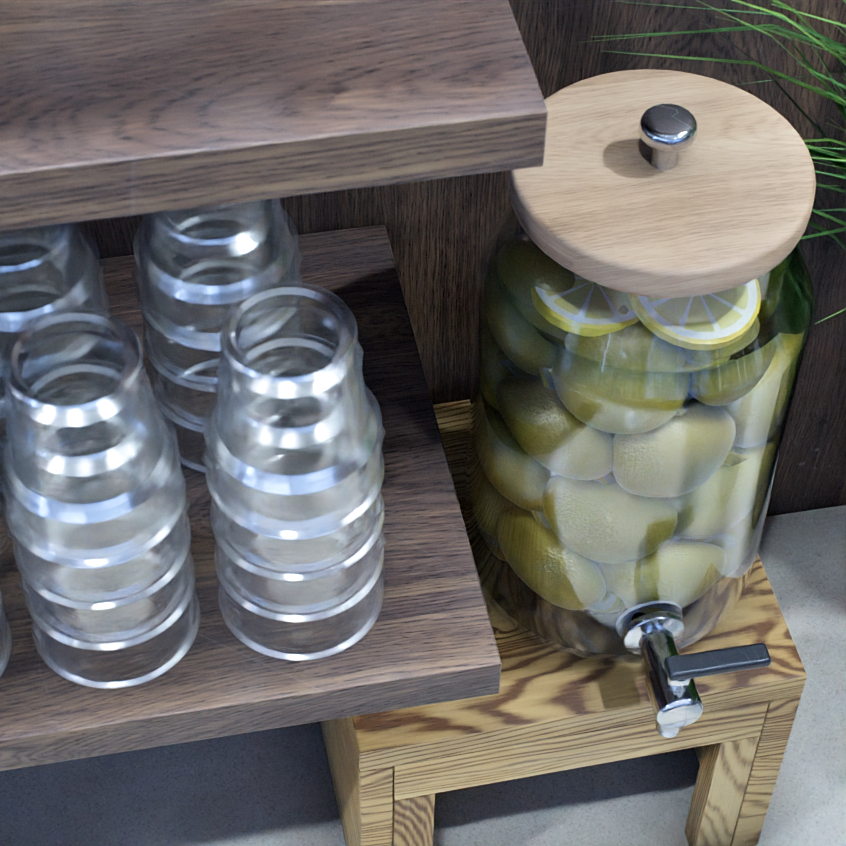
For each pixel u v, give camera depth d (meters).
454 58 0.645
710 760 1.078
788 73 1.022
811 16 0.904
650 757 1.190
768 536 1.302
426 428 0.952
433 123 0.624
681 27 0.985
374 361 0.980
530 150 0.640
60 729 0.839
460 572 0.896
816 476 1.291
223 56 0.644
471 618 0.879
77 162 0.609
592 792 1.174
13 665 0.859
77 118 0.622
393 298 1.009
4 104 0.626
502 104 0.630
